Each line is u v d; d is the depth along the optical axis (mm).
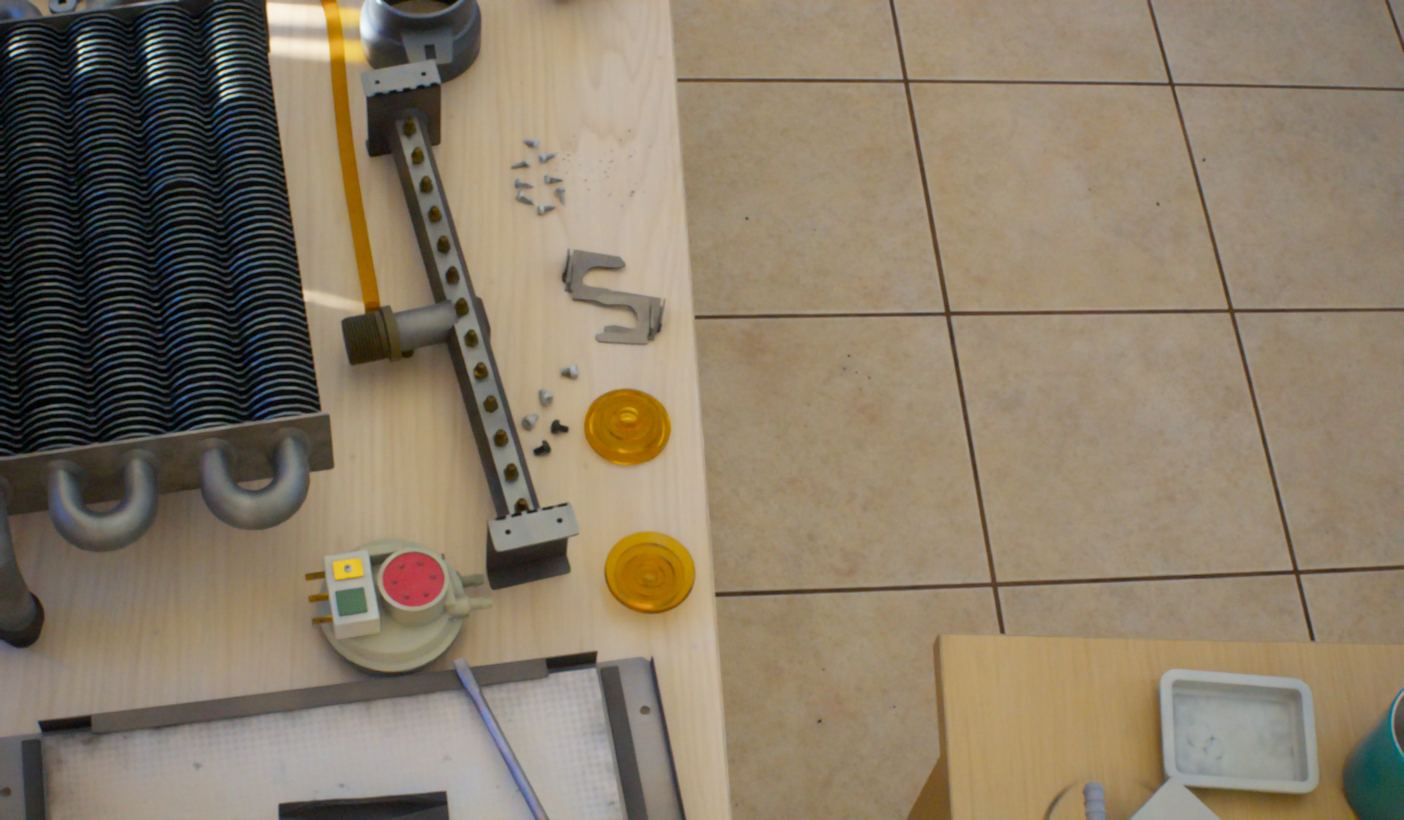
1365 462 2077
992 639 1457
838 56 2275
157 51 1100
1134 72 2312
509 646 1055
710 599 1081
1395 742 1341
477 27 1231
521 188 1202
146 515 976
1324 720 1452
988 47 2306
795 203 2164
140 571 1052
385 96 1161
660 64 1261
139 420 982
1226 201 2231
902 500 1996
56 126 1068
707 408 2025
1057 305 2135
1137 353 2114
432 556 1026
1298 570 2005
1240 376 2114
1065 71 2301
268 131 1085
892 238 2155
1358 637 1973
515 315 1157
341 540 1074
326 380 1122
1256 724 1440
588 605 1071
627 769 1020
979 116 2253
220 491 982
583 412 1130
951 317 2112
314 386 1011
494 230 1185
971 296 2129
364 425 1111
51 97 1076
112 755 985
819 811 1825
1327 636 1970
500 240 1182
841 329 2089
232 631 1041
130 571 1052
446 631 1032
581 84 1247
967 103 2260
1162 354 2117
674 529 1099
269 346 1013
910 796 1841
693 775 1030
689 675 1057
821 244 2141
